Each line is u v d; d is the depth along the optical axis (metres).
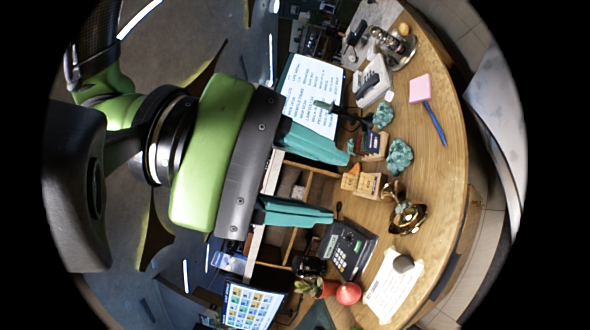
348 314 0.203
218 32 1.739
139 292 0.674
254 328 0.421
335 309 0.262
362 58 0.601
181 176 0.058
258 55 4.207
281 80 0.571
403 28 0.199
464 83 0.224
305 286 0.318
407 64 0.254
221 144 0.067
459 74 0.217
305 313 0.388
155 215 1.506
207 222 0.063
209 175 0.064
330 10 2.886
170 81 1.345
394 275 0.168
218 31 1.720
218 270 5.817
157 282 1.205
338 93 0.582
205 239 3.936
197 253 3.322
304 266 0.451
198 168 0.062
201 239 3.605
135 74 0.731
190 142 0.060
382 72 0.366
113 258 0.494
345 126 0.736
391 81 0.348
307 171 0.705
